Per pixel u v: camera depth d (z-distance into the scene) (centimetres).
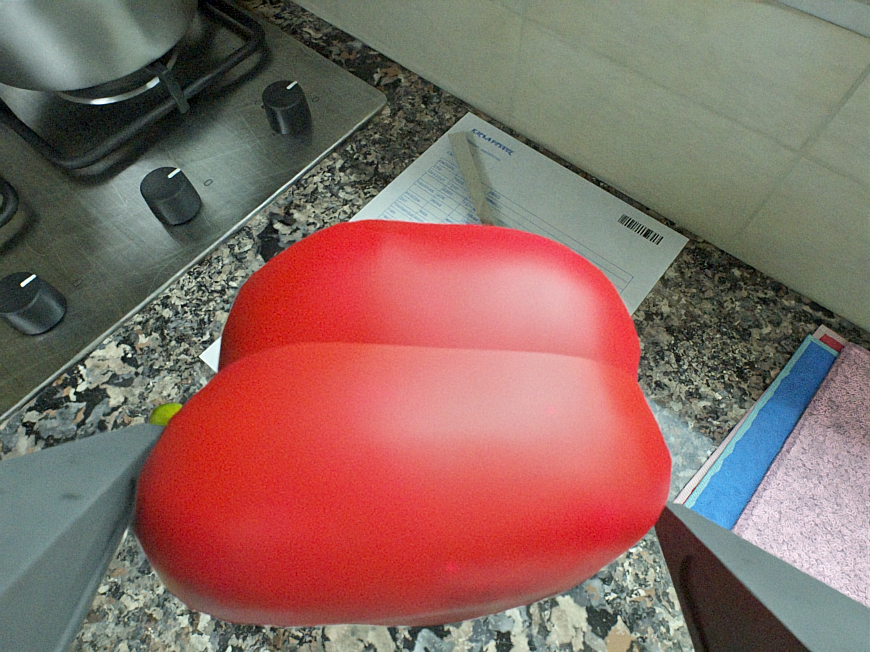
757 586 8.9
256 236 44.5
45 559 6.6
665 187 42.9
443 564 7.7
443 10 45.3
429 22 47.3
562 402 8.5
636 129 40.9
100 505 7.9
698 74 35.1
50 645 7.4
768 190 37.5
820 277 39.5
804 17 29.4
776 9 29.9
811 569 32.1
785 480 34.4
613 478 8.4
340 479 7.5
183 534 7.7
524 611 32.2
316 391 8.1
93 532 7.9
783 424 36.4
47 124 49.6
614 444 8.6
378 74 52.8
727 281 41.9
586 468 8.3
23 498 7.4
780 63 31.6
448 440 7.9
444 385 8.3
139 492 8.4
